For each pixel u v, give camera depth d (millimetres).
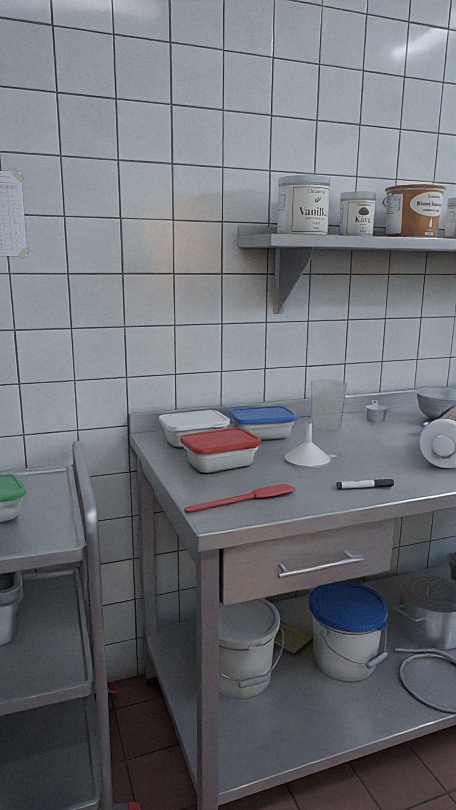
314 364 1877
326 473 1389
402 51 1722
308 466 1421
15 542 1158
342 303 1859
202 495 1251
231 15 1525
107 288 1583
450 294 2004
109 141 1494
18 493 1224
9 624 1316
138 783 1532
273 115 1632
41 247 1498
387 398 1994
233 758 1380
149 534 1739
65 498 1373
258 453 1528
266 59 1586
